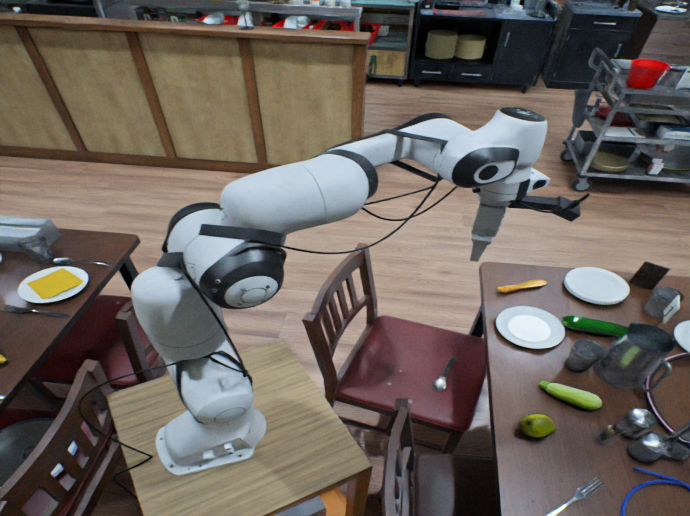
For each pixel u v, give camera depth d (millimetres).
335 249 2773
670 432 1151
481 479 1327
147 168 3438
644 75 2673
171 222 710
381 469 1772
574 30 4382
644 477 1075
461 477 1330
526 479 1066
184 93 2986
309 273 2607
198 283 644
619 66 2932
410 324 1775
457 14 4247
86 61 2886
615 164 3220
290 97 2933
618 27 4326
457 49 4625
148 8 4860
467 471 1346
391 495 922
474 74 4593
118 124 3217
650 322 1446
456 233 2920
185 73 2880
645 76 2675
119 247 1666
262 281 625
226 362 852
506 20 4223
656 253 2811
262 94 2936
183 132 3214
